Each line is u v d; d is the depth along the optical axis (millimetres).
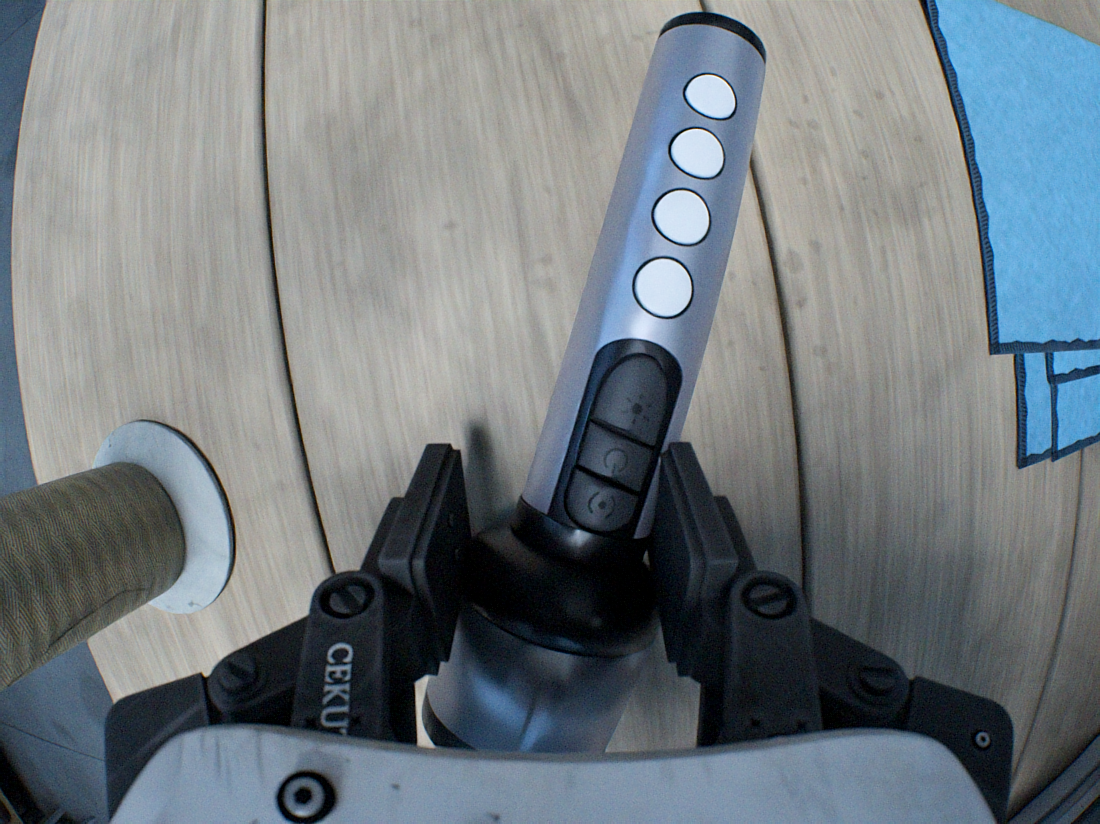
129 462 136
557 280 139
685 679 149
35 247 143
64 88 136
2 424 1069
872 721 55
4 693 1201
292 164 138
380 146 137
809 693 54
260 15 134
